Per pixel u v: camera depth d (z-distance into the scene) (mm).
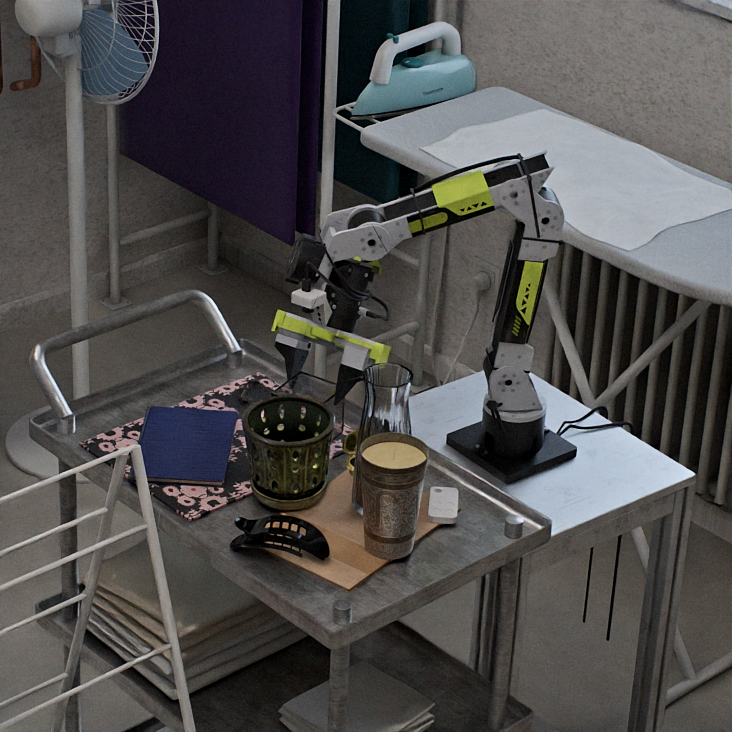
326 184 4494
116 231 5152
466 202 3020
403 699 3064
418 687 3148
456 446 3256
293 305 5289
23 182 4996
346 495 2985
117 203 5119
